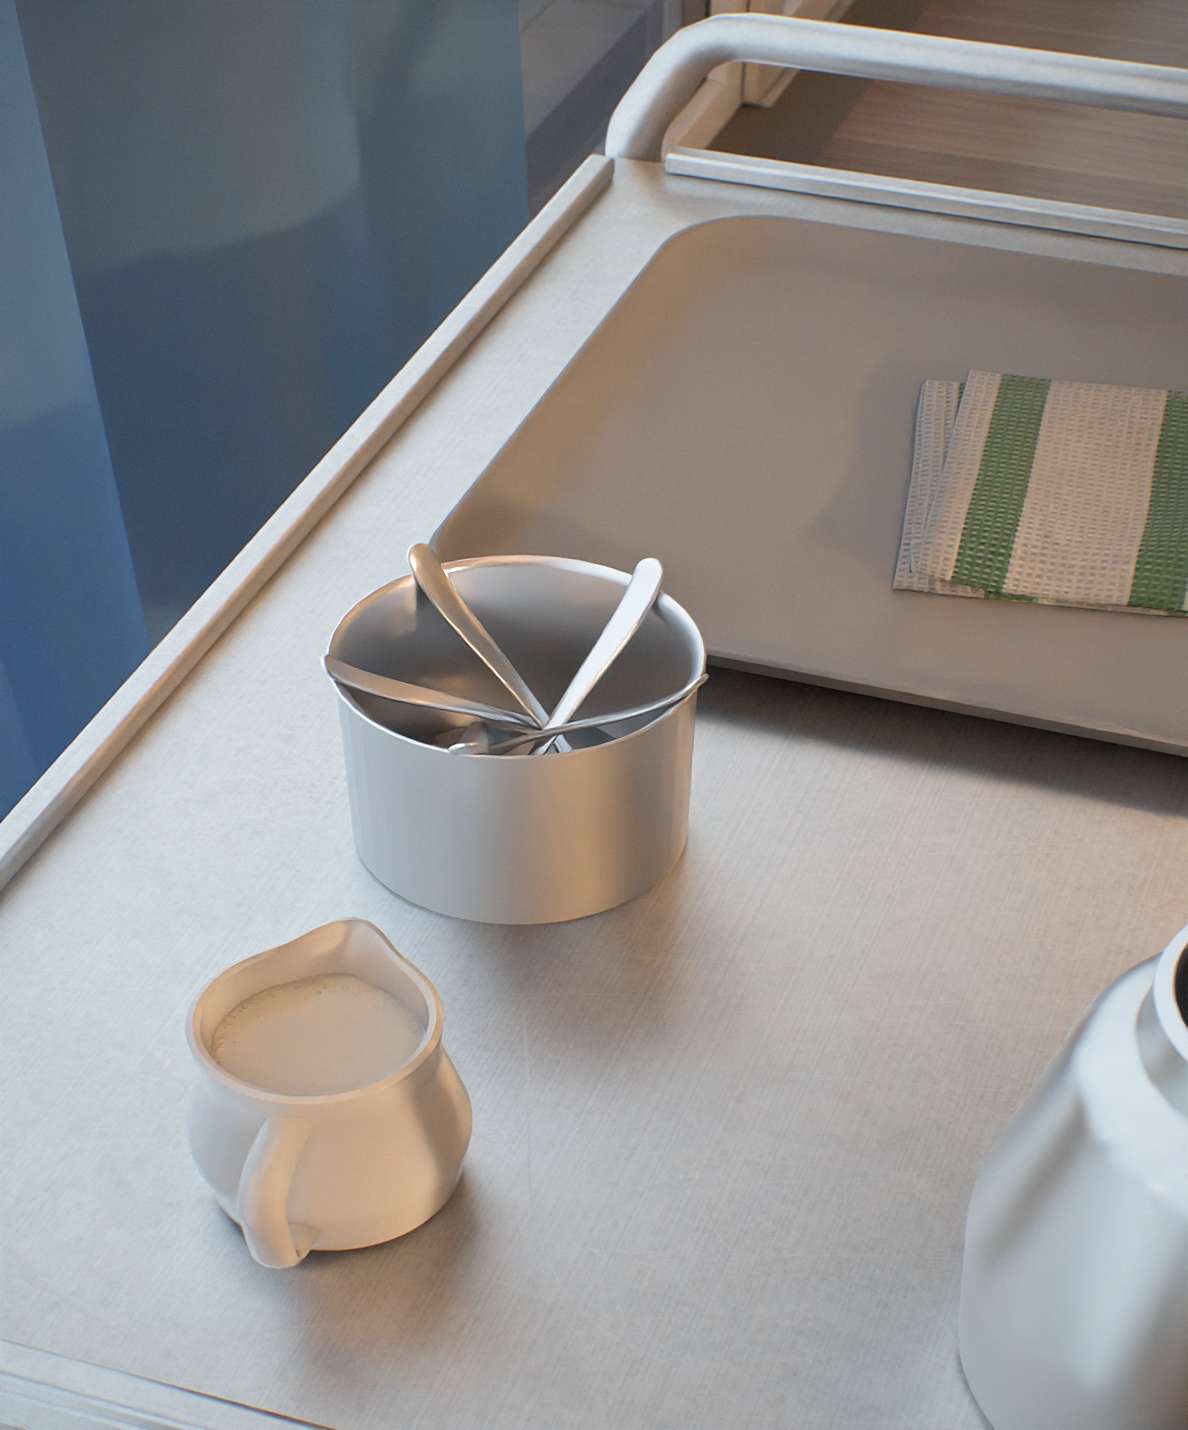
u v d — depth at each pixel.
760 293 1.037
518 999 0.735
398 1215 0.647
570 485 0.930
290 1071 0.626
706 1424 0.624
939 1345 0.642
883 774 0.812
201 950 0.750
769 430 0.959
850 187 1.100
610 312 0.995
